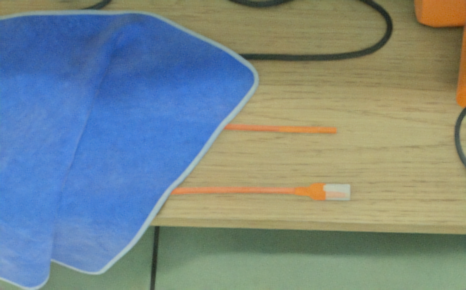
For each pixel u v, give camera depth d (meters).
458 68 1.023
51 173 0.958
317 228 0.974
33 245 0.979
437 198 0.972
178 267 1.160
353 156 0.986
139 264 1.161
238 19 1.040
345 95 1.010
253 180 0.976
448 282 1.159
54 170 0.959
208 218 0.962
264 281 1.156
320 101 1.007
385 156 0.987
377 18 1.043
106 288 1.150
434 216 0.965
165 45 1.024
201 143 0.984
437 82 1.017
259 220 0.962
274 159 0.984
